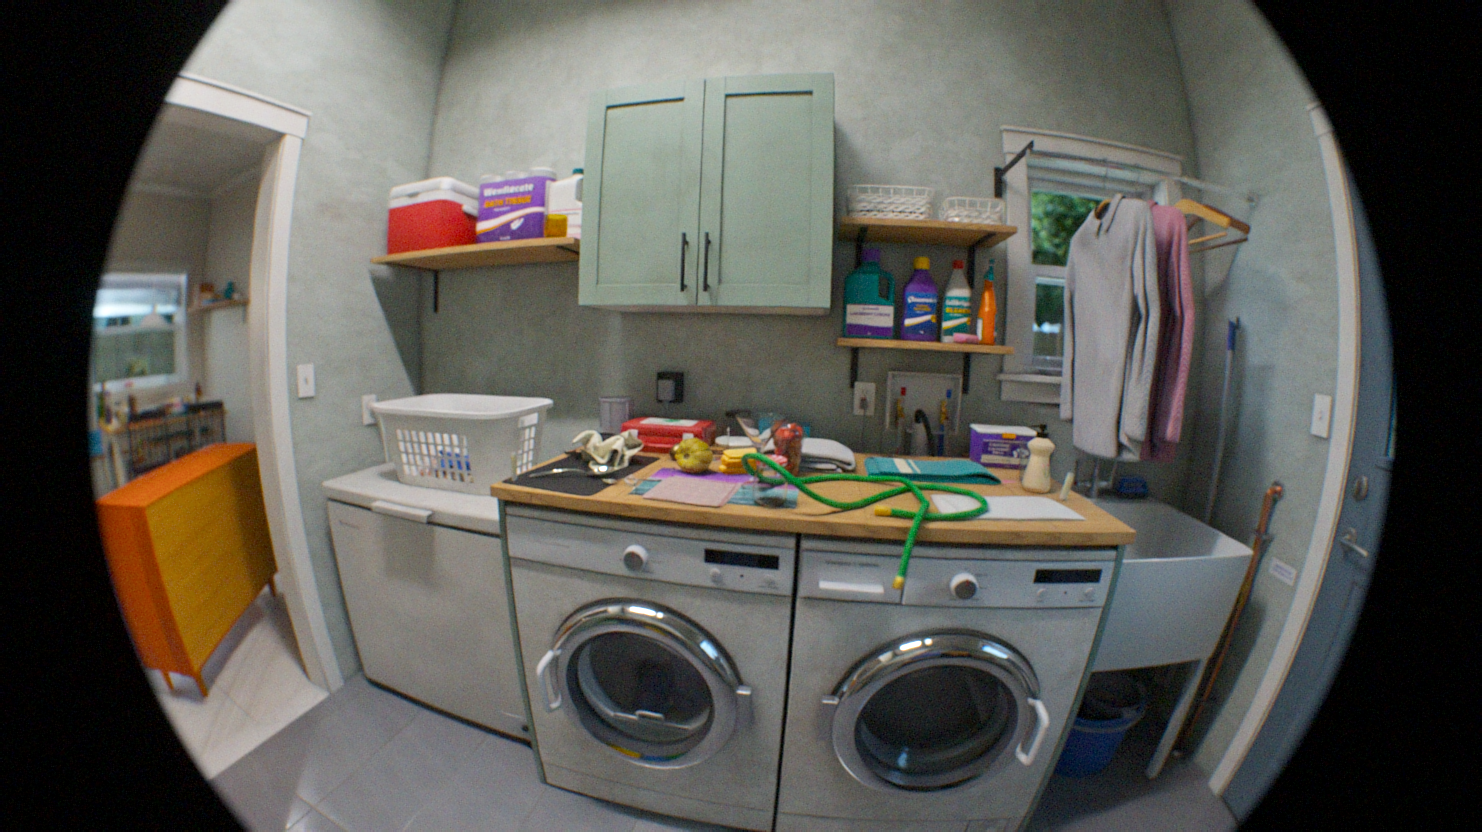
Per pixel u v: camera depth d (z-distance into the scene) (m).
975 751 0.971
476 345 1.863
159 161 2.094
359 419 1.607
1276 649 0.831
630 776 1.124
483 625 1.290
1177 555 1.236
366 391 1.636
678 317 1.705
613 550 1.033
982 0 1.369
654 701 1.286
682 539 1.004
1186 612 0.949
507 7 1.671
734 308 1.438
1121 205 1.055
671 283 1.376
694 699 1.308
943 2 1.398
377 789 1.007
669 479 1.165
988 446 1.366
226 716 0.996
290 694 1.261
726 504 1.016
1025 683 0.870
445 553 1.281
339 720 1.232
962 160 1.474
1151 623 0.972
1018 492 1.121
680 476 1.216
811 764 1.026
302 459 1.347
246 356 3.289
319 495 1.417
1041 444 1.099
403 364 1.826
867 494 1.108
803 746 1.022
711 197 1.319
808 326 1.632
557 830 1.036
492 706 1.335
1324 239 0.743
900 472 1.225
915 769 0.997
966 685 1.285
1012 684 0.876
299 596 1.289
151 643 0.856
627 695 1.317
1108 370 1.174
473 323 1.854
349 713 1.282
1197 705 1.083
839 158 1.545
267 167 1.116
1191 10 1.046
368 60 1.349
